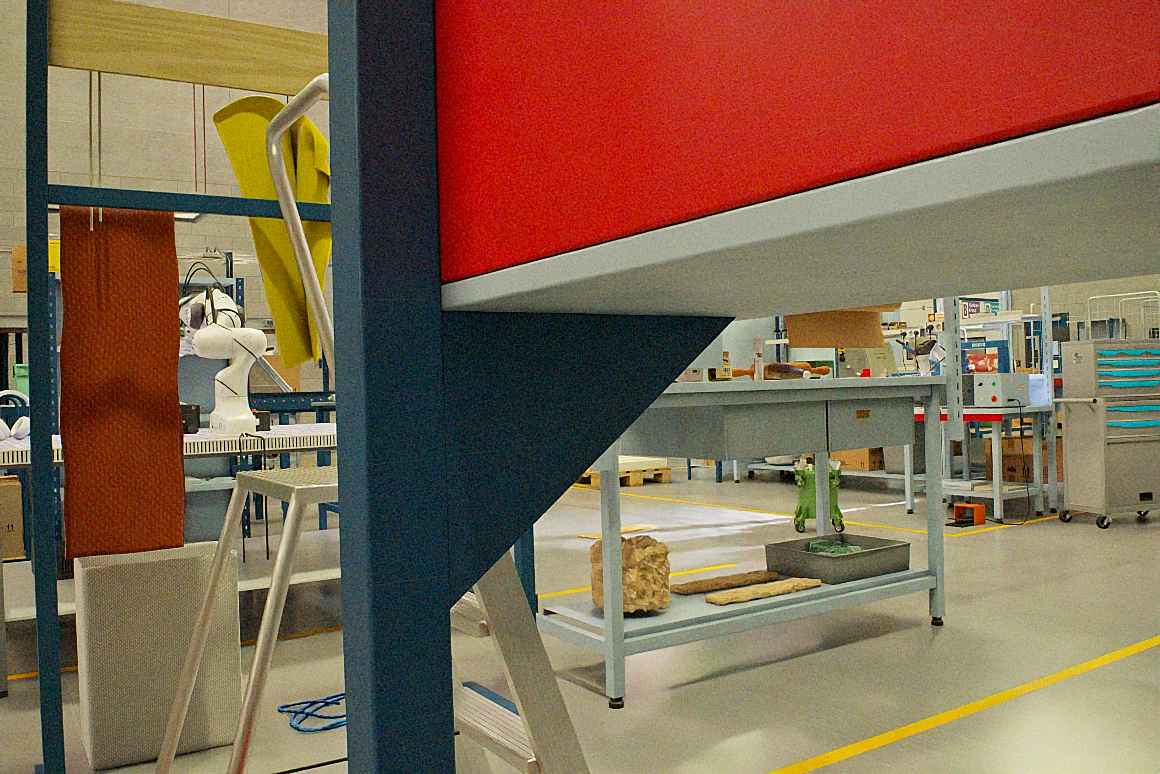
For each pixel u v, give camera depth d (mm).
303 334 2276
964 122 262
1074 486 5597
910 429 3407
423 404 545
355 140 529
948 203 267
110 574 2271
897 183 282
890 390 3274
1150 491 5456
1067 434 5645
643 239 389
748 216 336
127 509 2110
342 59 546
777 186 324
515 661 1249
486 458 569
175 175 14105
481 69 507
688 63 362
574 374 604
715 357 2841
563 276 441
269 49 2191
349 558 550
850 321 3438
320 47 2257
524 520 582
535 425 588
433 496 547
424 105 550
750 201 336
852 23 294
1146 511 5810
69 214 2063
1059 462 6423
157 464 2156
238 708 2420
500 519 573
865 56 290
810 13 309
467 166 523
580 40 425
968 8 259
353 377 538
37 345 1886
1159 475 5474
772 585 3140
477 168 513
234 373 3349
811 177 311
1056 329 10545
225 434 3277
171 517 2169
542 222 456
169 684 2335
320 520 5871
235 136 2158
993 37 253
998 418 5638
